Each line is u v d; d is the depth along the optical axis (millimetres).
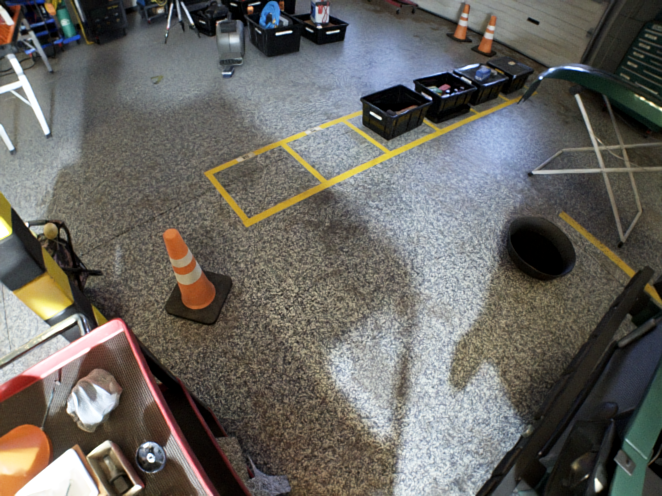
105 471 455
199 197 2036
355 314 1621
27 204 1965
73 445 473
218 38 2944
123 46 3629
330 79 3013
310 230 1915
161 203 1996
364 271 1768
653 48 2479
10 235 803
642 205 2254
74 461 433
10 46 1918
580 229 2037
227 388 1382
